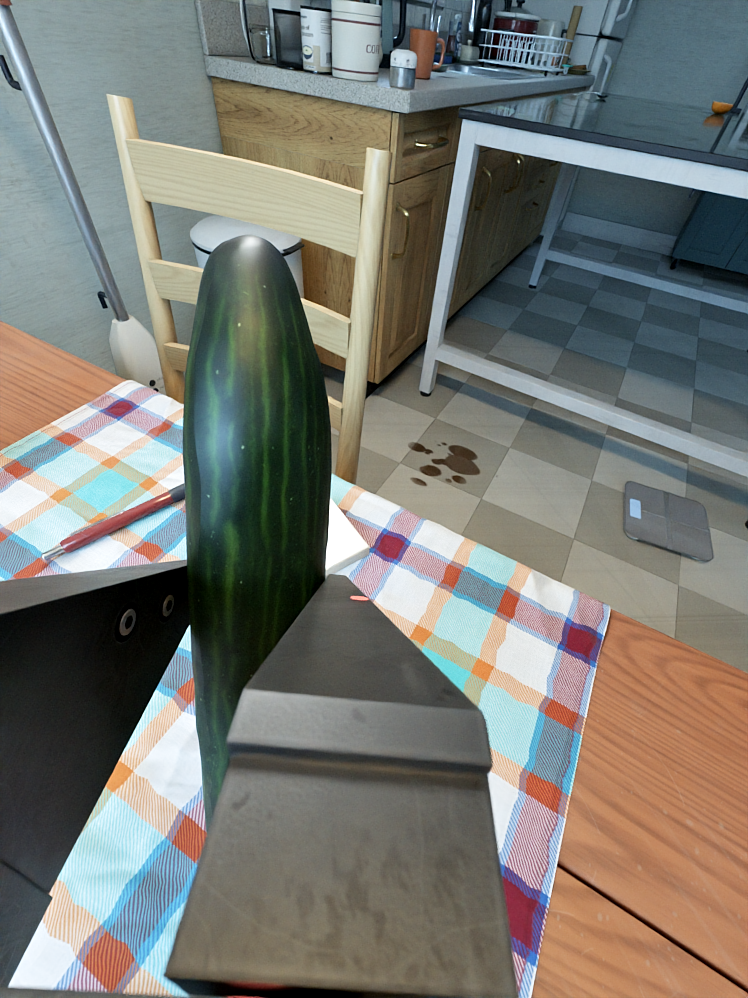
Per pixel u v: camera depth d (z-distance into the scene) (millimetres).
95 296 1168
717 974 186
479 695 254
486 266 2214
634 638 288
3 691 61
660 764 238
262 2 1237
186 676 247
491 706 250
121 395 413
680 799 228
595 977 182
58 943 175
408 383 1812
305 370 103
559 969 182
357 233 497
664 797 228
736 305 2183
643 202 3195
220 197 561
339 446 679
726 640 1123
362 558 312
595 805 223
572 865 206
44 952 173
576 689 261
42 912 75
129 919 181
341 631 68
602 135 1003
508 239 2385
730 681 274
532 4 2417
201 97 1201
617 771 234
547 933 189
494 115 1082
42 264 1034
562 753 237
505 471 1492
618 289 2743
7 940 68
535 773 229
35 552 293
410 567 310
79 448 362
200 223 1162
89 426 382
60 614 70
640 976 183
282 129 1190
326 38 1040
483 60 2015
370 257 502
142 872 191
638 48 2752
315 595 95
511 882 199
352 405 624
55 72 918
